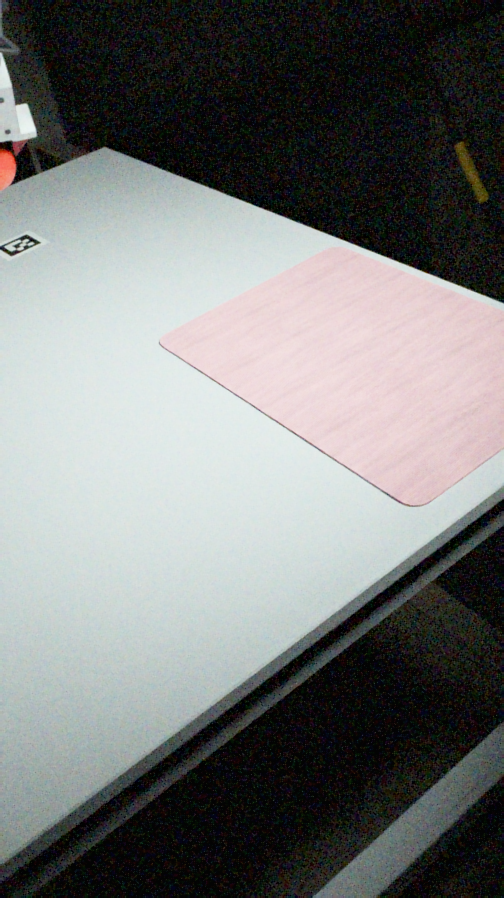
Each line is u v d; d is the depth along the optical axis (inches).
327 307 37.78
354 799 50.22
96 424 33.91
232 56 152.88
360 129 178.36
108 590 26.88
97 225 49.01
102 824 23.01
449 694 54.55
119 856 49.83
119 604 26.36
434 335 34.75
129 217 49.16
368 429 30.80
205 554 27.42
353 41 167.63
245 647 24.33
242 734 54.72
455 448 29.26
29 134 34.56
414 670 56.34
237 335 37.17
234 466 30.56
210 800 51.61
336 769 51.85
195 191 50.56
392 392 32.26
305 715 55.05
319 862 47.74
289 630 24.54
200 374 35.47
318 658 26.11
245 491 29.44
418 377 32.72
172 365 36.34
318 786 51.20
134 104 145.43
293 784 51.55
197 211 48.29
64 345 39.10
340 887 37.98
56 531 29.41
